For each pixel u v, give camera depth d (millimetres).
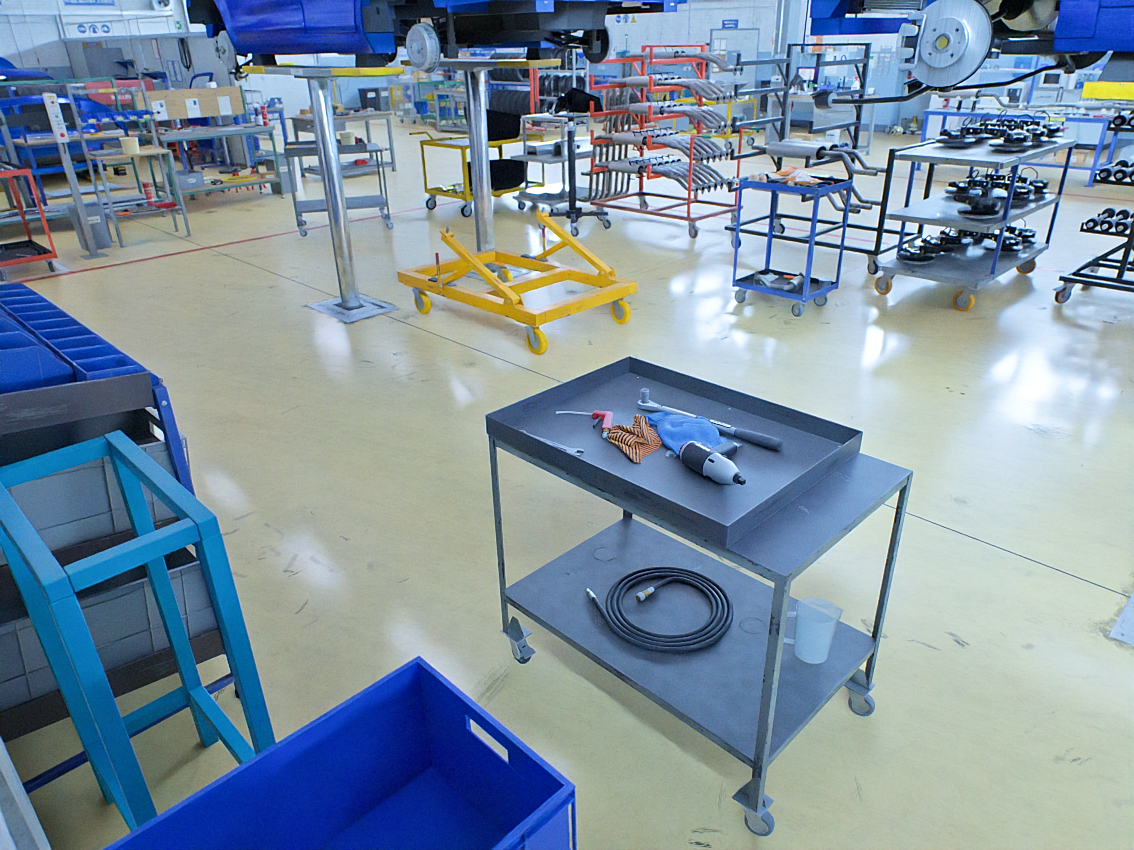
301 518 3354
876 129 15578
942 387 4448
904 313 5619
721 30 15719
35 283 6789
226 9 5528
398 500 3470
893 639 2618
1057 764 2162
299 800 1313
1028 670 2480
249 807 1242
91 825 2051
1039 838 1966
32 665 2024
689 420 2164
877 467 2000
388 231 8365
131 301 6255
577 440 2157
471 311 5855
